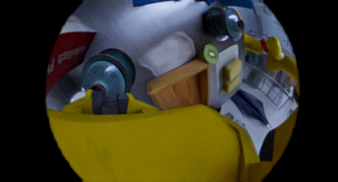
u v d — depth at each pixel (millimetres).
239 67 227
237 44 205
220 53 207
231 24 87
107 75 81
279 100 368
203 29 146
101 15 51
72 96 75
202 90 241
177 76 154
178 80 151
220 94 359
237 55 240
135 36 116
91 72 67
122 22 87
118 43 110
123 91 111
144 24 107
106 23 71
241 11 620
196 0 88
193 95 261
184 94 242
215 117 59
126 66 136
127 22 91
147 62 159
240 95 980
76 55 50
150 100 224
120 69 95
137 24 102
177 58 176
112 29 86
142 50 139
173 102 246
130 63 134
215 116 62
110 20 71
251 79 972
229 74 229
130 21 93
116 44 110
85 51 75
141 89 192
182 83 213
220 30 124
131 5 68
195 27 139
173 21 120
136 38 120
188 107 65
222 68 251
